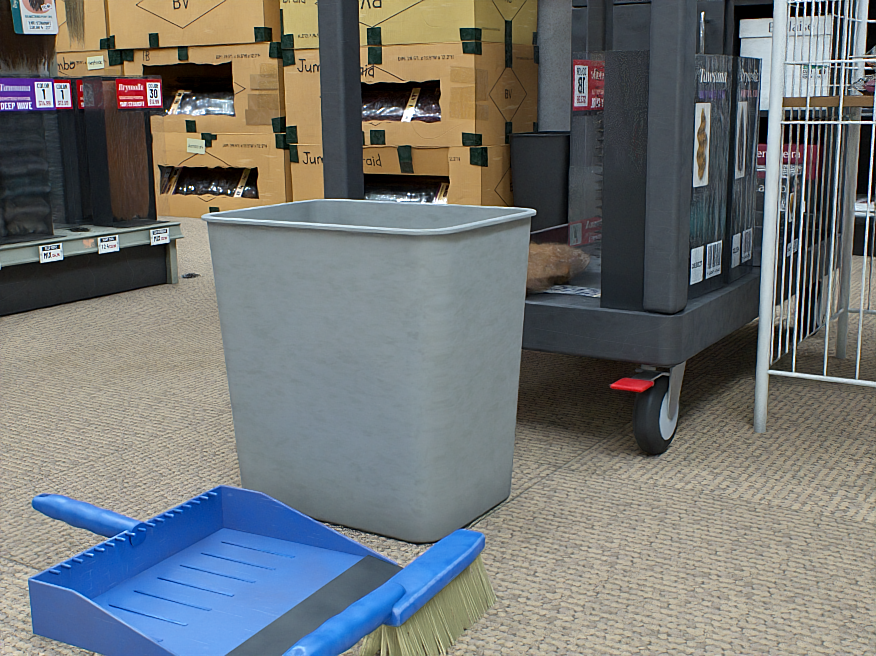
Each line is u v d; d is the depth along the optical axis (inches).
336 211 49.99
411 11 132.57
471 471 42.79
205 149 154.41
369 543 41.85
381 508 42.00
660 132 46.64
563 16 141.32
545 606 36.51
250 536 42.33
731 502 45.57
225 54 149.52
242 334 43.78
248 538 42.14
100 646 33.65
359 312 40.34
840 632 34.50
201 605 36.57
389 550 41.18
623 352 49.24
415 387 39.84
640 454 51.78
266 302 42.69
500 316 42.92
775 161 52.04
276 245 41.73
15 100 85.29
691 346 49.63
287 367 42.89
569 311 50.31
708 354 71.43
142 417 58.87
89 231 94.11
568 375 66.54
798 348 72.78
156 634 34.62
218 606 36.47
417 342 39.36
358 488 42.39
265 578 38.55
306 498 44.01
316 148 143.94
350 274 40.15
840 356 69.81
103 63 162.12
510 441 45.35
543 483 48.08
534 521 43.80
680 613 35.89
